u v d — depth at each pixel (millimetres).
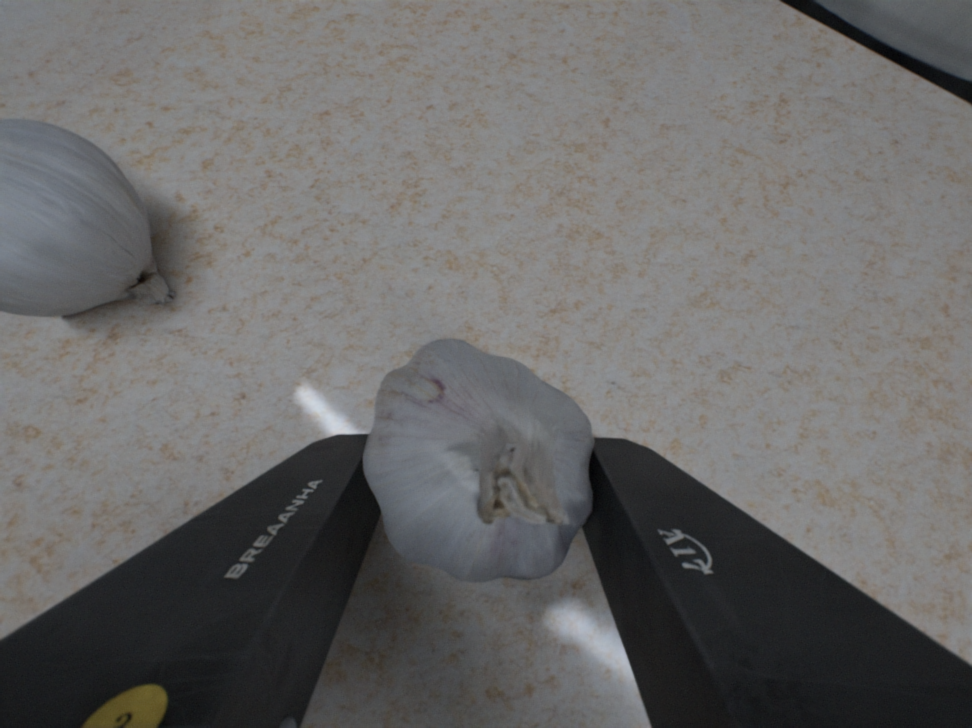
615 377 124
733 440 121
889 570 113
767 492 117
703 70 159
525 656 104
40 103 142
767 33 166
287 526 67
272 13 157
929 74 213
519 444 52
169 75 147
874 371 129
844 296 135
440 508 72
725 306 133
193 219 132
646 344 128
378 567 108
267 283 128
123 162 137
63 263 95
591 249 136
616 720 101
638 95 155
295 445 115
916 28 160
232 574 57
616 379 124
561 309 130
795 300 134
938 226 145
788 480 118
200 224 132
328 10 159
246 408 117
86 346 120
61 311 107
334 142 143
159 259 128
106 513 108
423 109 148
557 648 105
